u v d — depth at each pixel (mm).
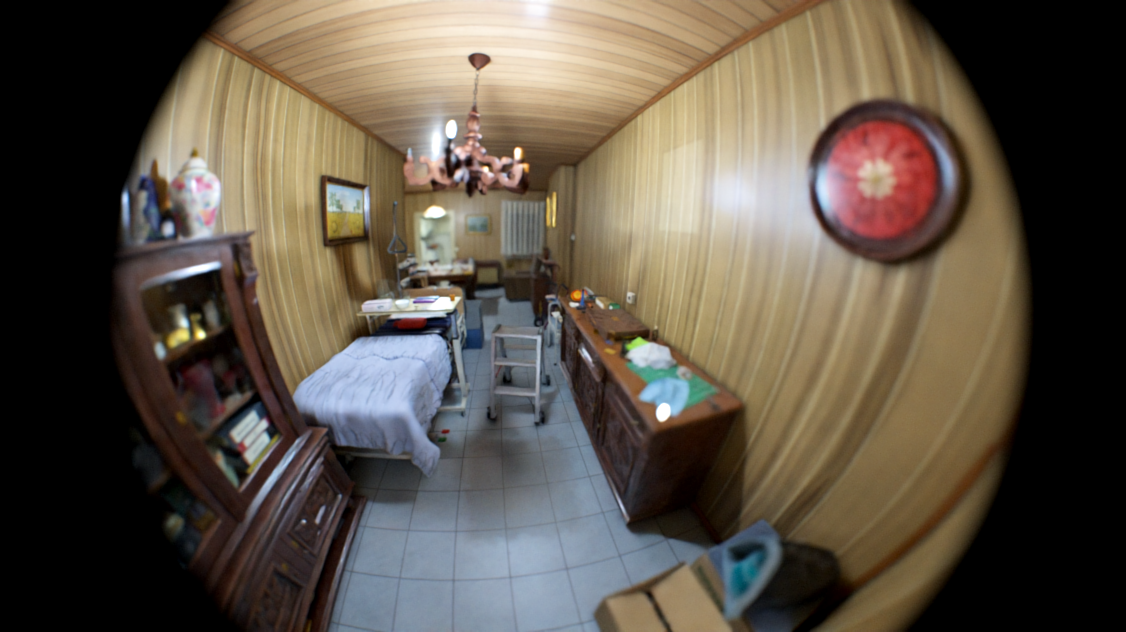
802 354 761
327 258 1493
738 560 613
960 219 198
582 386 2118
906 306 385
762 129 795
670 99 1356
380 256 2419
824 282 665
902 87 225
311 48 542
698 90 1095
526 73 1271
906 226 354
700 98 1100
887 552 264
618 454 1393
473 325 3307
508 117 1977
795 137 660
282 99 693
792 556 407
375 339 1835
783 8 421
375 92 1169
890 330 436
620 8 681
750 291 1017
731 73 844
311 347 1301
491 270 6528
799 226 739
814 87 505
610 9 694
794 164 700
